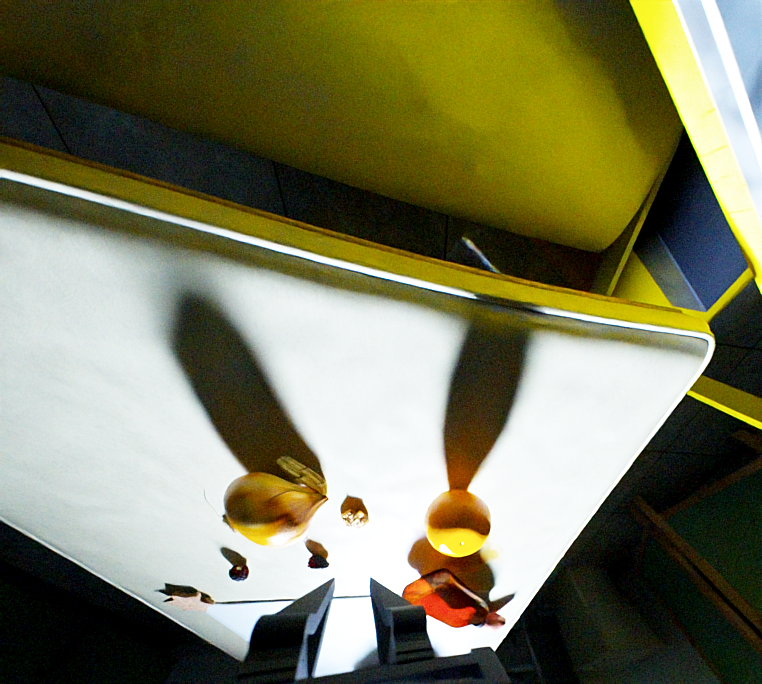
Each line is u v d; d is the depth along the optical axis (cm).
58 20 14.6
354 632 55.2
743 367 88.3
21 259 15.1
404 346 19.1
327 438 23.4
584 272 50.6
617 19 15.6
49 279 15.6
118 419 20.9
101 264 15.4
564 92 16.8
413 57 15.6
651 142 18.5
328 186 53.1
